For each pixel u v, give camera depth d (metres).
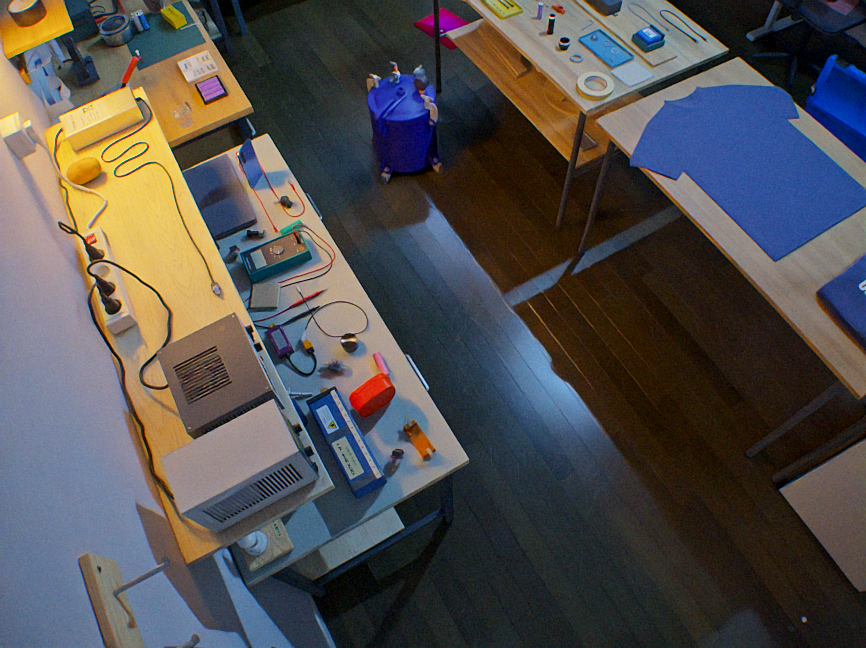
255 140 2.038
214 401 1.103
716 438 2.306
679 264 2.686
